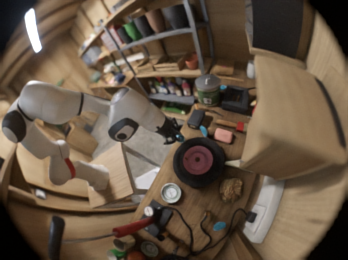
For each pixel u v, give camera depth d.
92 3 0.552
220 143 0.509
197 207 0.385
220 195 0.372
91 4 0.565
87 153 1.909
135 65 1.536
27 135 0.148
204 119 0.610
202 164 0.431
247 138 0.251
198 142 0.506
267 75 0.104
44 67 1.021
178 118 1.701
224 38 0.726
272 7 0.074
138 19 0.562
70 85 1.807
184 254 0.261
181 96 1.324
